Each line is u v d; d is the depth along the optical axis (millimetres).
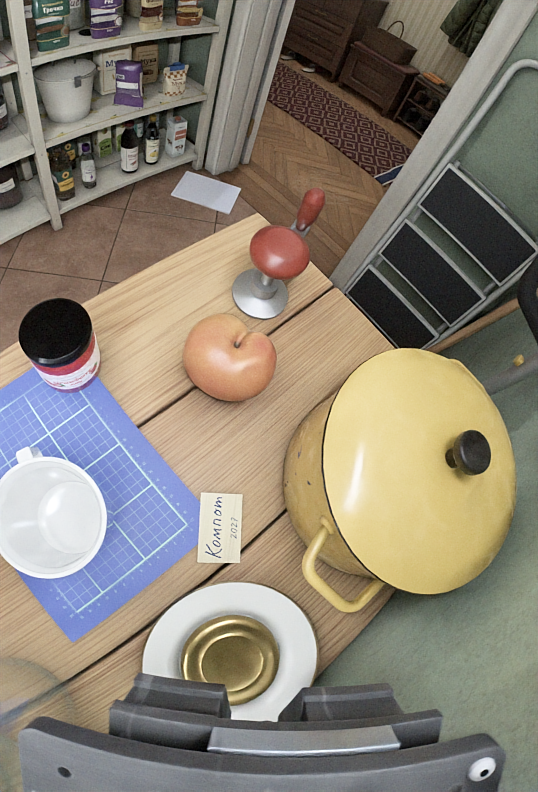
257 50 1254
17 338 1253
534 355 390
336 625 292
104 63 1188
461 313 1045
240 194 1774
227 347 327
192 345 333
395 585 216
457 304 1044
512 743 89
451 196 903
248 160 1873
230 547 315
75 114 1177
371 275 1250
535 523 234
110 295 416
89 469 326
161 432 356
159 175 1751
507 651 151
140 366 384
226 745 50
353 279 1323
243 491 343
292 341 427
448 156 853
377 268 1366
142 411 363
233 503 332
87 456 331
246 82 1382
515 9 500
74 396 355
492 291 1016
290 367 412
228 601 280
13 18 697
